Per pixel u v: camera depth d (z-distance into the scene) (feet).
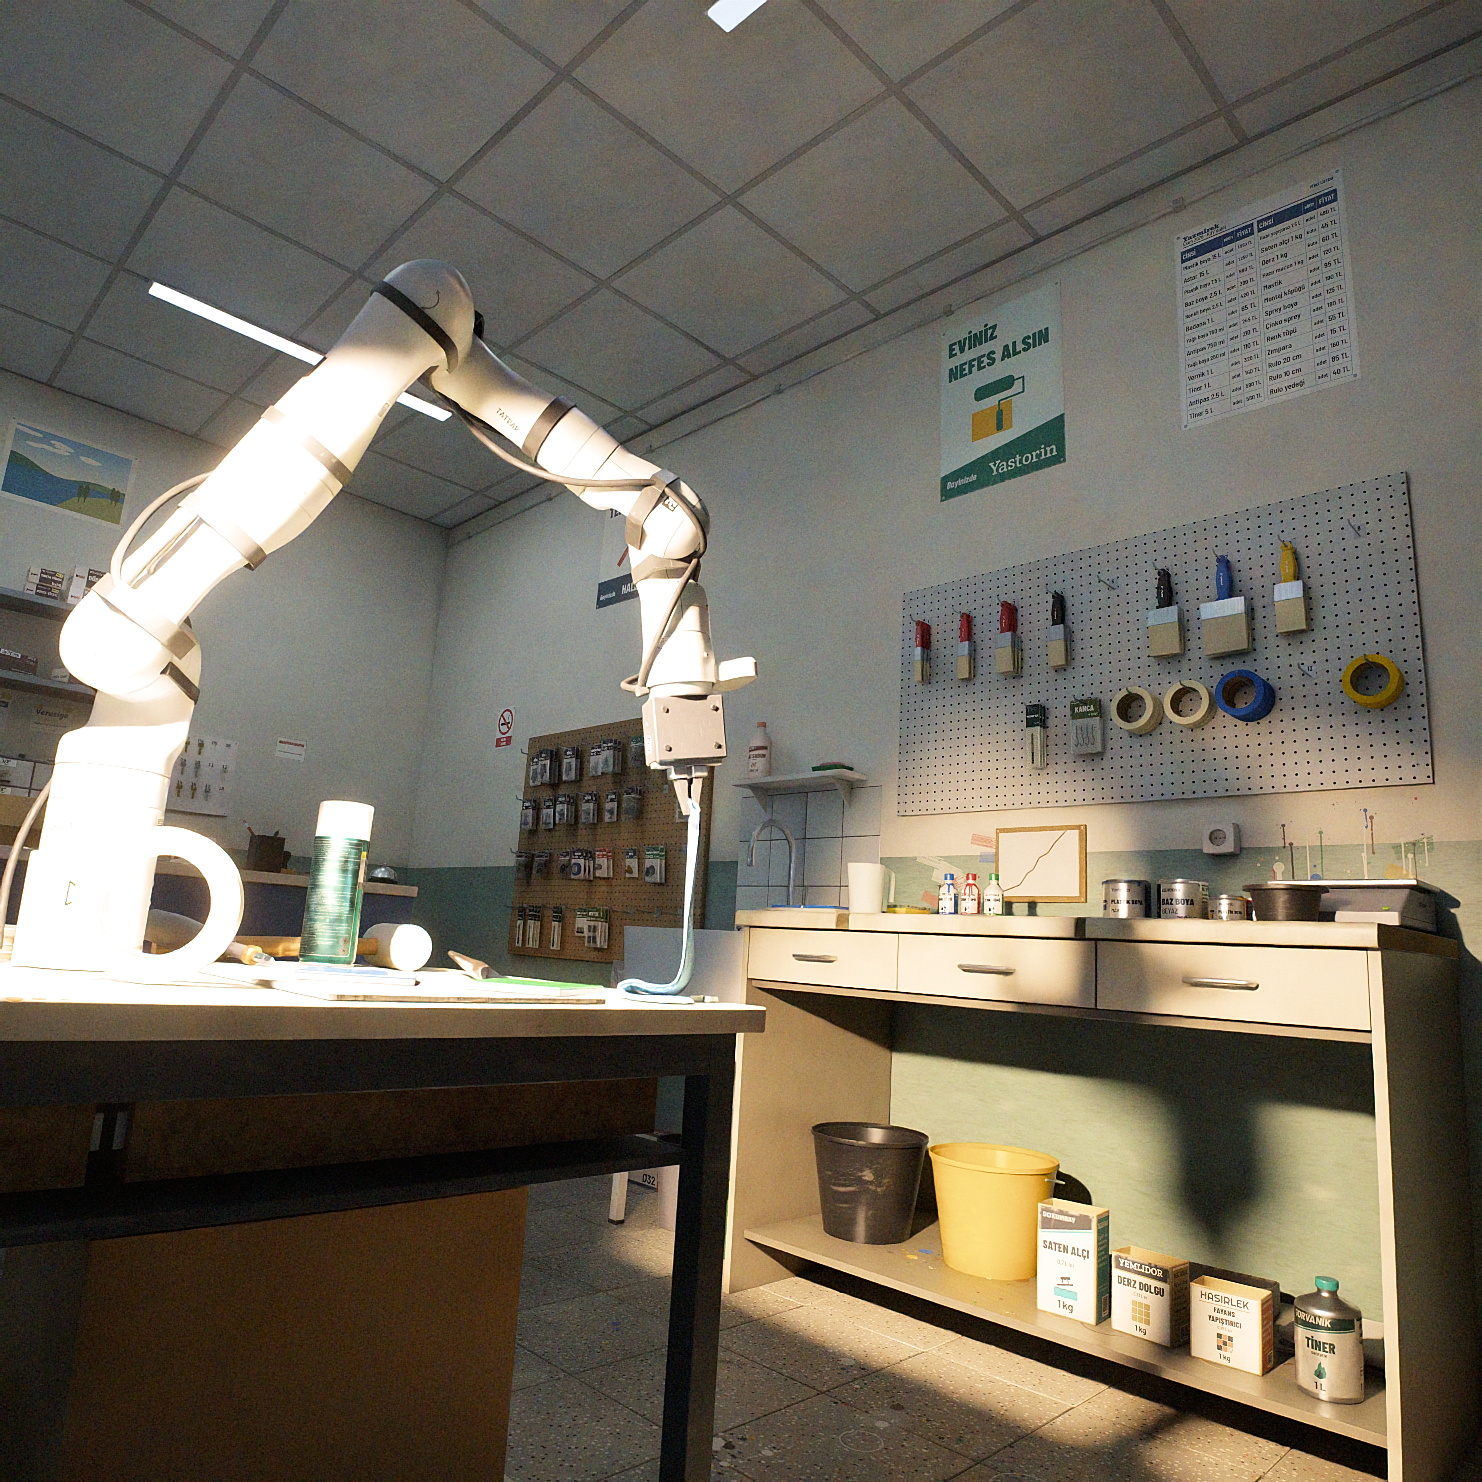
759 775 10.970
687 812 3.346
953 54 7.868
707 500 12.944
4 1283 3.150
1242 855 7.521
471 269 10.896
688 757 3.312
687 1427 2.940
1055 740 8.752
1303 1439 5.660
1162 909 7.312
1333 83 7.845
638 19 7.747
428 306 3.062
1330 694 7.233
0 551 13.202
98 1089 1.986
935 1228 8.211
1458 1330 5.592
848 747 10.492
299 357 12.616
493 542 16.854
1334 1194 6.673
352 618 16.645
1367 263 7.624
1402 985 5.315
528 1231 8.991
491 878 14.954
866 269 10.518
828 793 10.559
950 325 10.557
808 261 10.440
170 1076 2.081
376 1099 2.588
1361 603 7.192
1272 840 7.388
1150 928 5.819
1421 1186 5.236
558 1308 7.150
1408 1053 5.277
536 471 3.309
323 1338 2.955
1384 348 7.431
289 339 12.345
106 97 8.736
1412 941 5.524
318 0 7.703
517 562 16.149
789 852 10.505
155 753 2.875
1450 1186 5.730
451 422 14.266
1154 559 8.400
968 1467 5.199
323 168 9.504
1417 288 7.333
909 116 8.517
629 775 12.910
